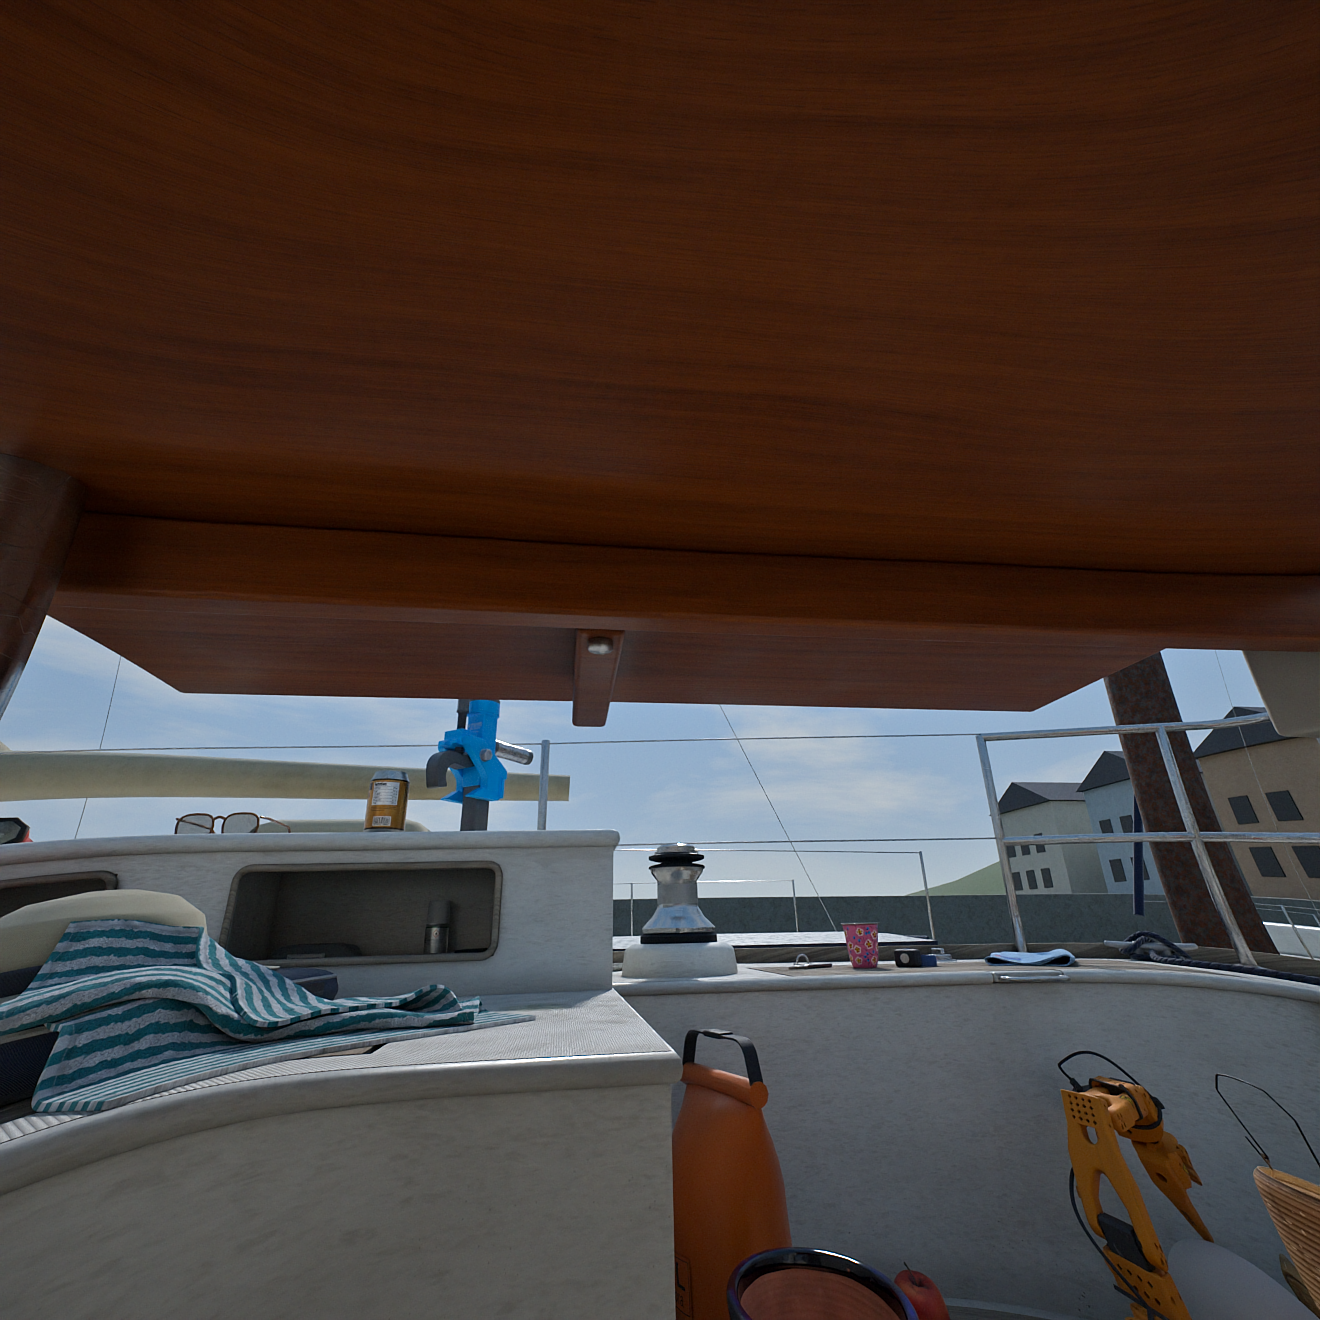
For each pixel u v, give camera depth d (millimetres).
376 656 481
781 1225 982
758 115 170
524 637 456
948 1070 1279
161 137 180
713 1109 1038
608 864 1178
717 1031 1104
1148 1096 1155
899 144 177
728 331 228
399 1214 475
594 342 231
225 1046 613
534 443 277
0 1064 586
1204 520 345
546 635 454
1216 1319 1074
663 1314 477
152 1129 469
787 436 277
